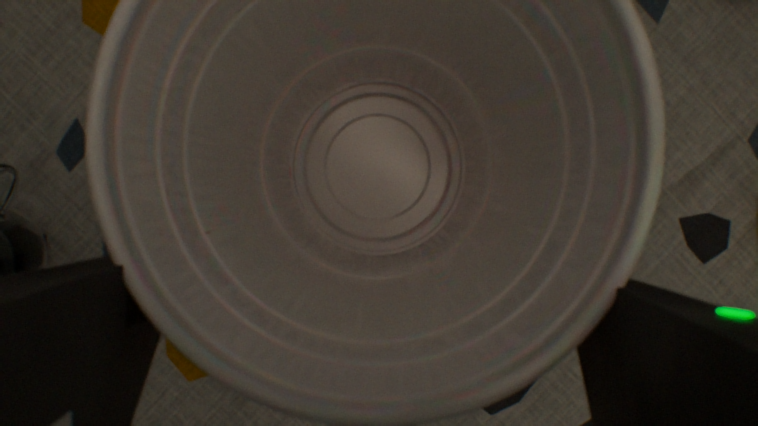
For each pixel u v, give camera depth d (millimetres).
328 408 100
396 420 100
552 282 115
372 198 211
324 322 134
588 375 110
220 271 124
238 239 142
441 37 157
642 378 87
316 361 115
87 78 412
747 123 430
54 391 79
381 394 106
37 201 418
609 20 101
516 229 144
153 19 103
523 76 138
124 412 101
